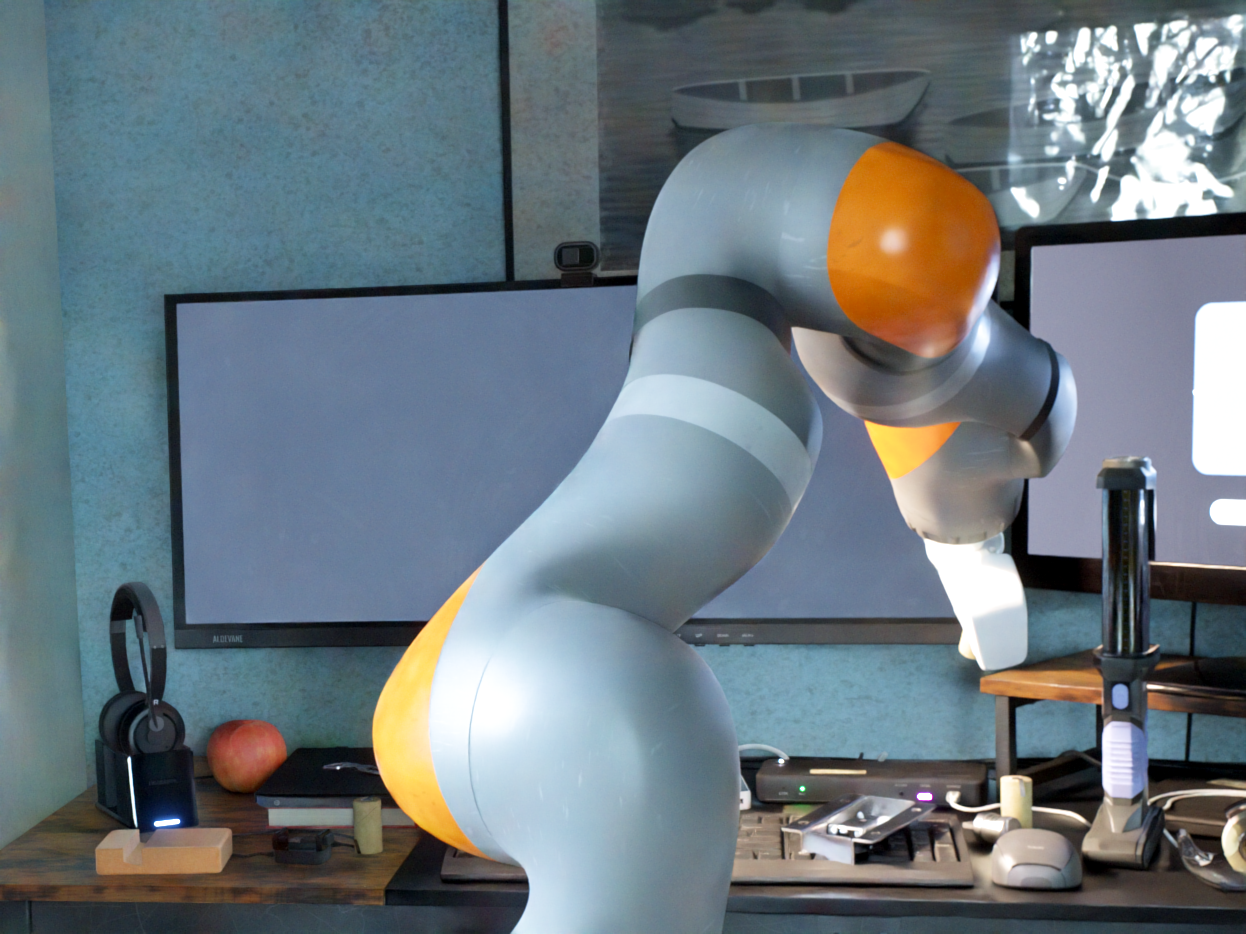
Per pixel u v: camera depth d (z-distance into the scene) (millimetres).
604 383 2470
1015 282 2418
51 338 2793
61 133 2802
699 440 1552
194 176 2775
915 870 2093
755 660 2711
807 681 2702
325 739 2830
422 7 2696
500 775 1471
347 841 2335
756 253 1646
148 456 2831
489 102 2693
